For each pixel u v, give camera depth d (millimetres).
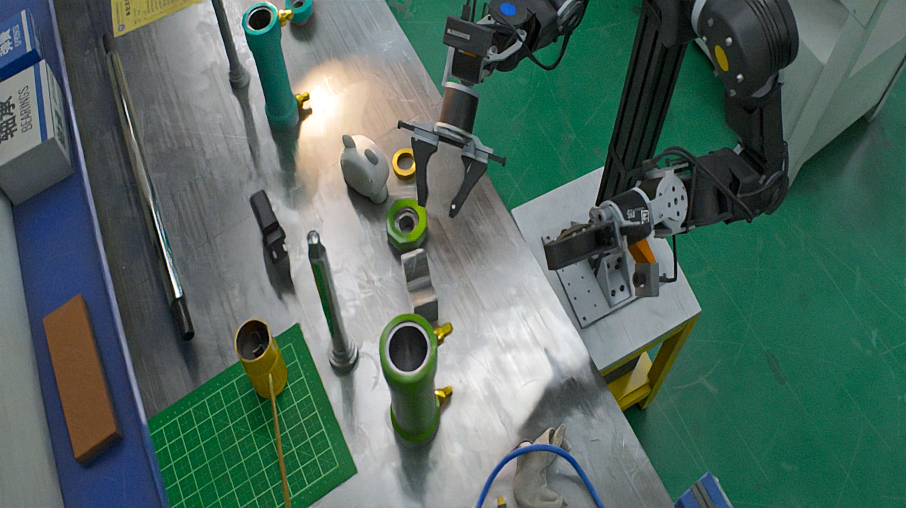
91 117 1235
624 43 2439
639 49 1066
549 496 932
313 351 1037
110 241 1118
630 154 1179
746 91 821
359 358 1032
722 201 939
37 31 894
